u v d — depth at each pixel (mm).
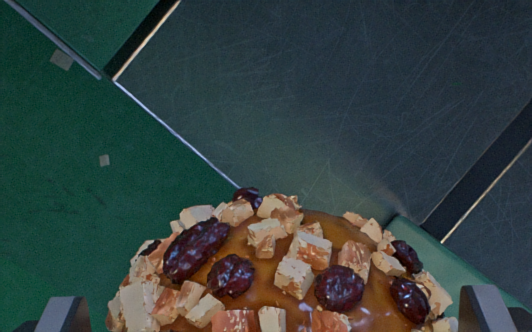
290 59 590
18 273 1528
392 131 669
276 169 631
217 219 210
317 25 587
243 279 194
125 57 535
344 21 597
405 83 651
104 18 511
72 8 499
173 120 568
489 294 198
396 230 707
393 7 611
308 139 632
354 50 613
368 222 224
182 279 204
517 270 839
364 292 202
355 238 217
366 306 200
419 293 208
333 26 594
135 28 524
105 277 1624
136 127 1500
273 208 215
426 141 692
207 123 582
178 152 1568
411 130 678
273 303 195
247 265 196
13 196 1450
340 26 597
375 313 200
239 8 552
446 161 715
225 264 197
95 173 1505
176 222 224
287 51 586
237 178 617
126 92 542
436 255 678
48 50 1358
